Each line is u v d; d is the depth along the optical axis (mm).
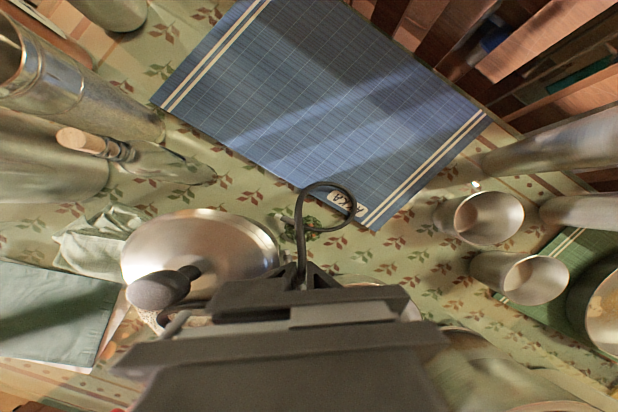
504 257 184
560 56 789
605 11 635
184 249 108
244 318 61
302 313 55
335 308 57
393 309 64
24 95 90
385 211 195
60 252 168
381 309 56
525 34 149
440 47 186
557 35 141
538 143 145
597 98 156
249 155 177
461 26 165
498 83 915
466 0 149
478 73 190
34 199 142
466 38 732
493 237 178
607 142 111
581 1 124
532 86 806
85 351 196
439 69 867
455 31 170
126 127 137
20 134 118
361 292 61
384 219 197
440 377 162
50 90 94
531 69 873
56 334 191
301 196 134
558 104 173
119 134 140
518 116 202
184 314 58
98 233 166
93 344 195
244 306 56
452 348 180
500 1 627
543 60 826
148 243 110
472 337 194
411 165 189
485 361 161
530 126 202
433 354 50
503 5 734
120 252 168
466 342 185
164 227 110
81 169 150
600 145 114
